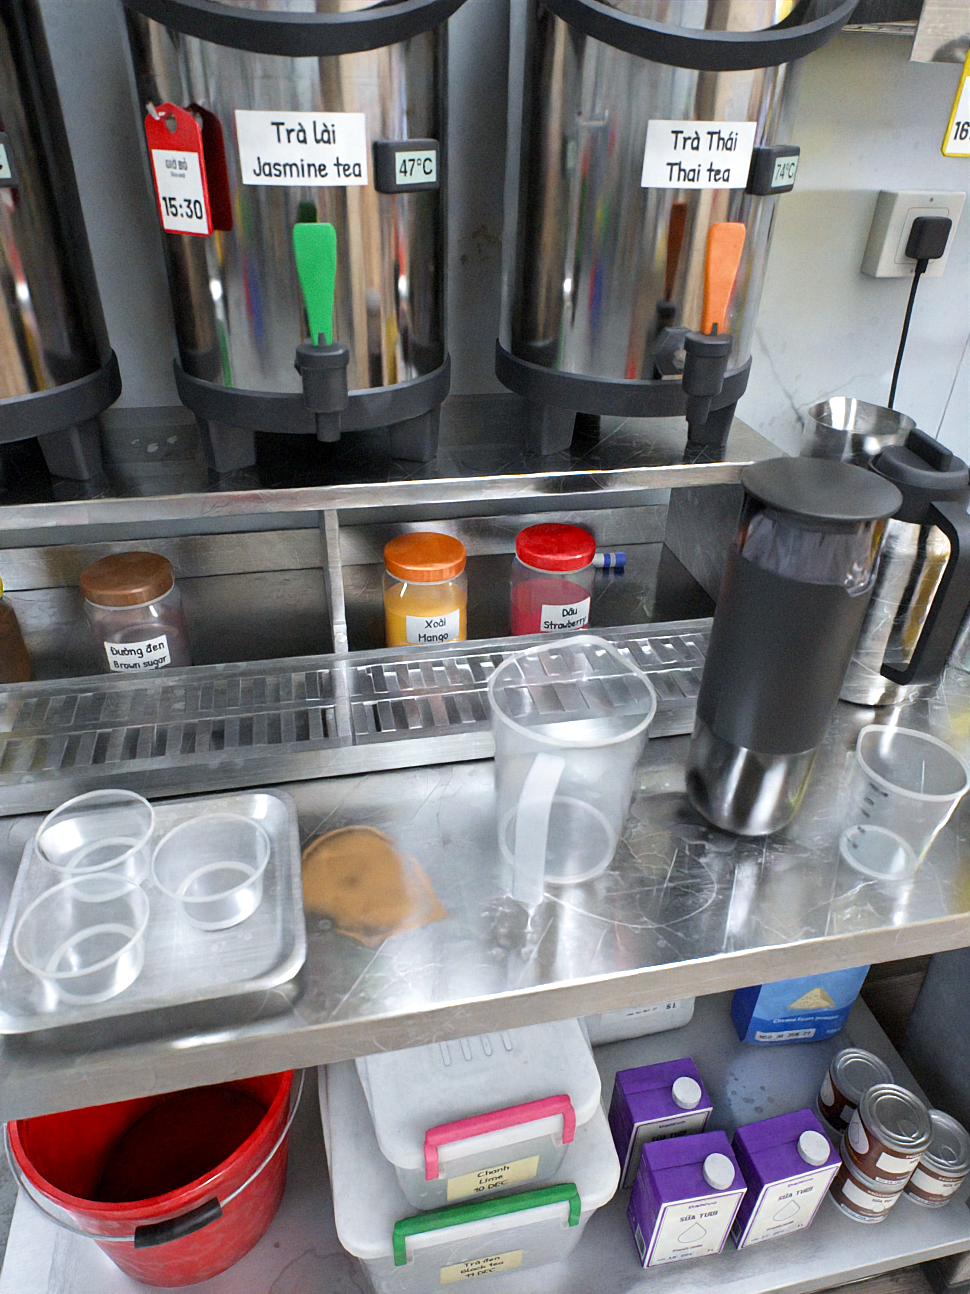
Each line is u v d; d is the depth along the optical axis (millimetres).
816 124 883
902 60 867
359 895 610
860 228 951
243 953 564
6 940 548
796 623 550
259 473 739
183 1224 808
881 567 739
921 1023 1199
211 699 749
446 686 774
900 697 810
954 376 1078
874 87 875
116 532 962
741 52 589
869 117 890
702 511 974
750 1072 1173
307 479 731
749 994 1174
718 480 796
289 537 981
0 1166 1209
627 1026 1185
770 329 993
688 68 595
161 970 551
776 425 1062
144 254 820
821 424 920
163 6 524
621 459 789
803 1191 944
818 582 534
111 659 781
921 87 884
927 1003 1179
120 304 839
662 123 617
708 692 625
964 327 1043
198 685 793
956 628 707
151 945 567
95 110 753
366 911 599
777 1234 997
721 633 596
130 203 795
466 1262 912
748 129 632
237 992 524
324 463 762
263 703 746
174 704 742
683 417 892
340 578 774
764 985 1129
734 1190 902
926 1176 1011
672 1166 918
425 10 553
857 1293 1109
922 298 1011
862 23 681
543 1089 799
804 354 1019
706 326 637
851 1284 1118
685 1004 1190
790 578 537
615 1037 1189
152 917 585
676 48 583
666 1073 1005
